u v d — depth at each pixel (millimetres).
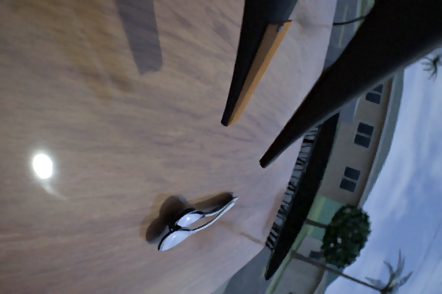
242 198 321
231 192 283
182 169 187
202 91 178
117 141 126
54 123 90
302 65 376
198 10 144
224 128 223
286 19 84
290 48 307
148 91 135
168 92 149
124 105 123
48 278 99
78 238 116
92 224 124
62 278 108
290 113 392
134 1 103
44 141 88
